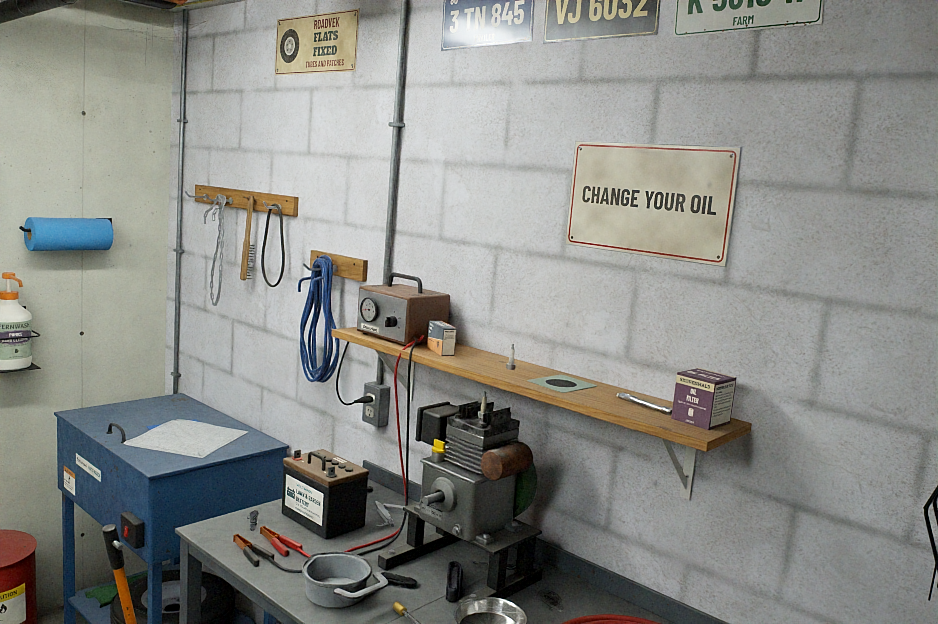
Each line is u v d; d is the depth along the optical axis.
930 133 1.328
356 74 2.323
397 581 1.769
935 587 1.364
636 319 1.740
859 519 1.446
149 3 2.558
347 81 2.353
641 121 1.701
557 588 1.816
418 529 1.892
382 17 2.233
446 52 2.074
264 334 2.736
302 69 2.496
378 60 2.255
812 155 1.464
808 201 1.474
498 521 1.785
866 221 1.407
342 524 1.991
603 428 1.816
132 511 2.368
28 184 2.749
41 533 2.983
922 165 1.340
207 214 2.776
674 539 1.709
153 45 2.991
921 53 1.329
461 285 2.090
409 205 2.205
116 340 3.080
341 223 2.413
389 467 2.332
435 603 1.709
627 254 1.745
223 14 2.792
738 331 1.583
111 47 2.878
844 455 1.458
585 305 1.829
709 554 1.655
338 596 1.650
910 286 1.365
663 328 1.697
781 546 1.549
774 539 1.558
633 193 1.723
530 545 1.789
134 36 2.933
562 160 1.847
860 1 1.388
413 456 2.259
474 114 2.022
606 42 1.747
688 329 1.657
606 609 1.740
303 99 2.504
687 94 1.625
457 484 1.732
